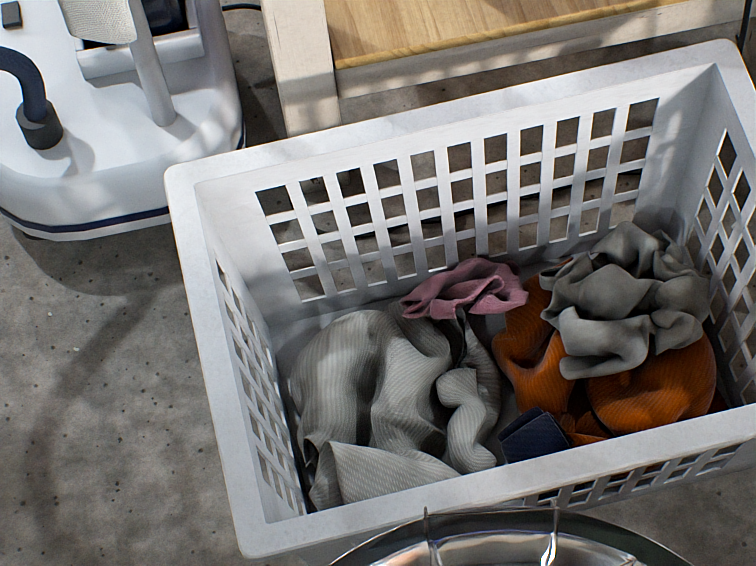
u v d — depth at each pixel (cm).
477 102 157.9
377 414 166.5
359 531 138.1
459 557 114.3
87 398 174.8
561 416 169.4
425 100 190.7
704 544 163.9
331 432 166.7
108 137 172.4
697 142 167.0
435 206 183.9
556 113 159.4
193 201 154.1
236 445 142.2
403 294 178.2
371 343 170.7
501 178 185.2
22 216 175.0
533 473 139.7
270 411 160.4
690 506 165.9
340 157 157.1
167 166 171.2
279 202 185.1
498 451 169.2
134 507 168.7
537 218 172.8
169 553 166.2
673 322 163.2
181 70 176.0
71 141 172.4
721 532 164.4
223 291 153.9
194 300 149.2
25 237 184.5
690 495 166.4
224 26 184.1
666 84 159.8
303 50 161.3
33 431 173.2
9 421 173.9
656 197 174.7
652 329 163.7
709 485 166.8
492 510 112.8
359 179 186.1
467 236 172.5
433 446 168.9
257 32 196.5
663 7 169.4
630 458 139.9
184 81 175.3
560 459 140.2
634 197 173.9
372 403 171.5
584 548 114.2
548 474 139.6
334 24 167.0
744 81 157.5
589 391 168.5
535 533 115.4
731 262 163.8
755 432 140.6
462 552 114.5
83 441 172.4
